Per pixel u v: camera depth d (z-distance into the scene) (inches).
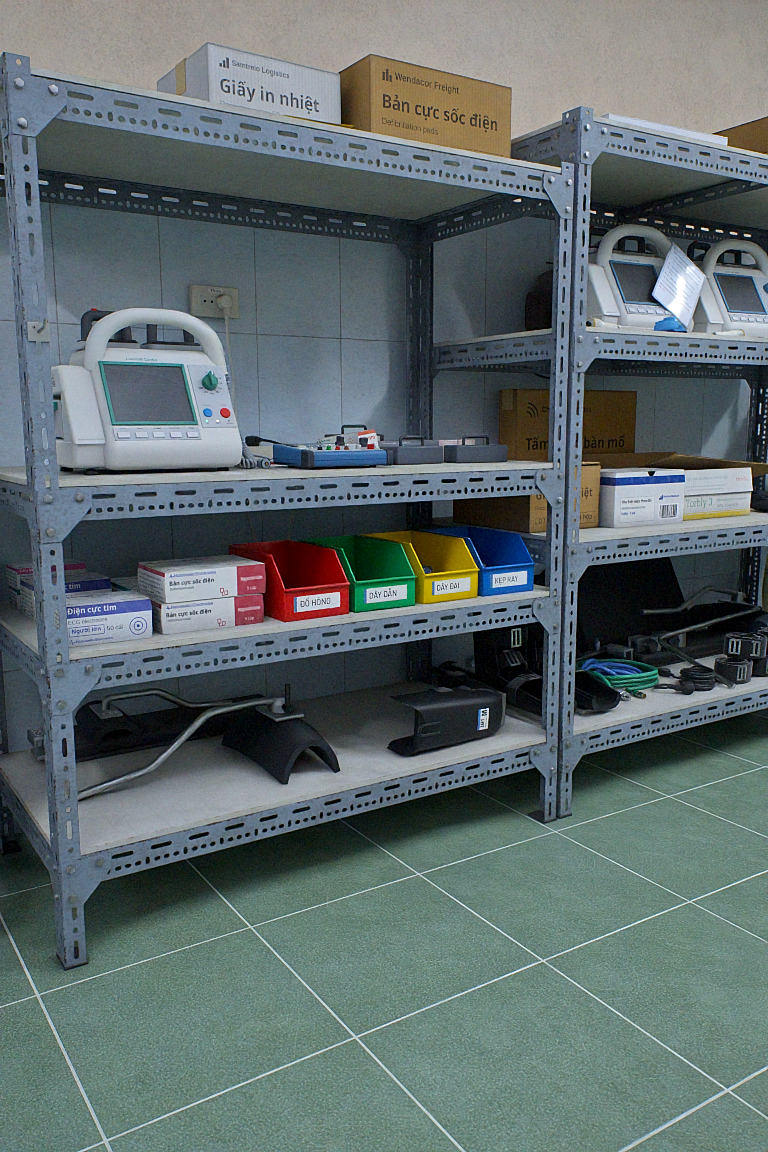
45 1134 52.28
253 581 73.54
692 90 124.63
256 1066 57.51
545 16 110.38
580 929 72.71
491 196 89.65
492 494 82.76
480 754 86.17
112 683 66.62
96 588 77.58
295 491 72.30
